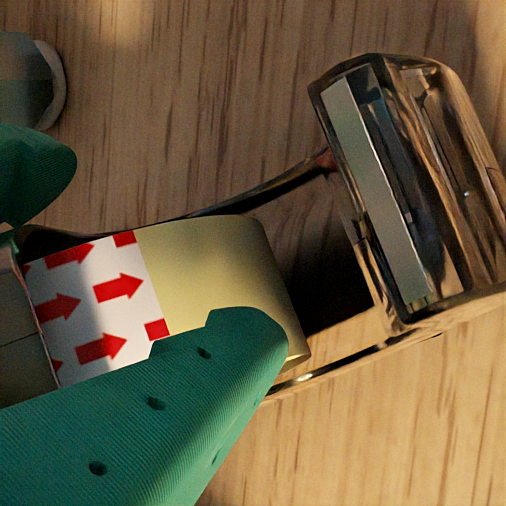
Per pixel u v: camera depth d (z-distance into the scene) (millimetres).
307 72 157
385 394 154
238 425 97
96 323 112
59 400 81
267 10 161
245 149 168
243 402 94
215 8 169
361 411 158
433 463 150
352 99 95
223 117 170
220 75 170
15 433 76
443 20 141
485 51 137
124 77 186
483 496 145
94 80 191
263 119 164
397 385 153
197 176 176
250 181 168
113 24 186
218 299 119
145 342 113
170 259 117
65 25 195
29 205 123
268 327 103
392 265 95
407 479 153
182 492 85
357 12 150
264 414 172
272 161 164
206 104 173
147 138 183
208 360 93
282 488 171
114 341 112
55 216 204
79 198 198
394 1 145
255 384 96
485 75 137
